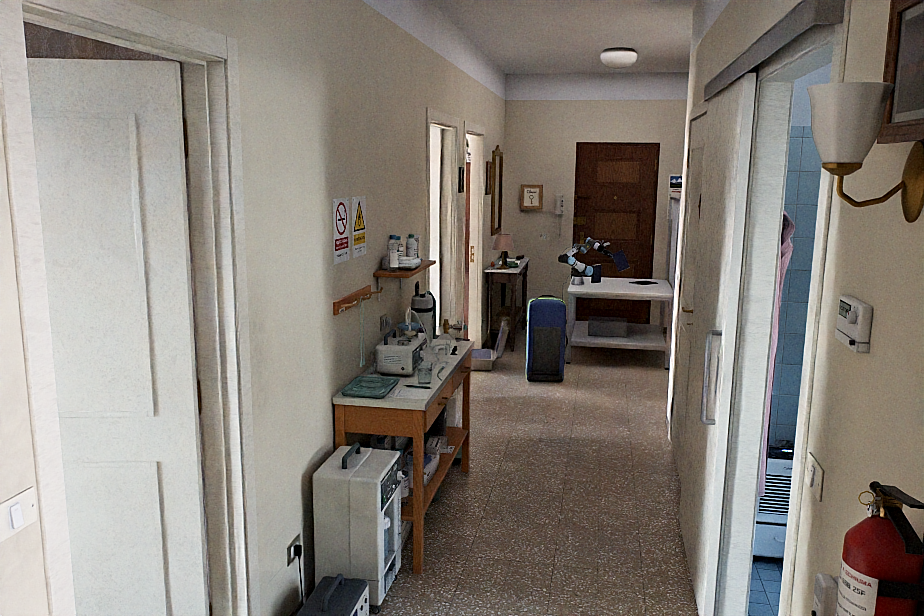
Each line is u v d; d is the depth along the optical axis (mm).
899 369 1300
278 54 2625
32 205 1512
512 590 3269
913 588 1102
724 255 2851
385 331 4098
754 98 2602
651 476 4509
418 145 4629
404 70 4238
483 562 3499
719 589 2961
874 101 1209
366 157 3638
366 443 3847
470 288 7269
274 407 2724
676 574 3416
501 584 3316
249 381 2492
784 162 2639
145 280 2339
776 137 2629
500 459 4745
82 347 2365
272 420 2712
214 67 2261
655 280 7676
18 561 1534
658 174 8220
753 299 2738
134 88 2235
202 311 2411
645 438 5149
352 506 2978
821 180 1779
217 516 2535
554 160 8397
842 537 1553
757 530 3462
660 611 3127
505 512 4012
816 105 1254
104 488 2453
